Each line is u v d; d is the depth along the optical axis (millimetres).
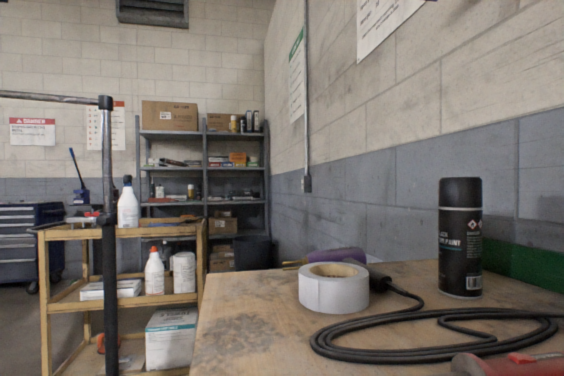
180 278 1502
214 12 3725
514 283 542
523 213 560
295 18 2229
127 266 3584
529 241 549
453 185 472
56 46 3386
